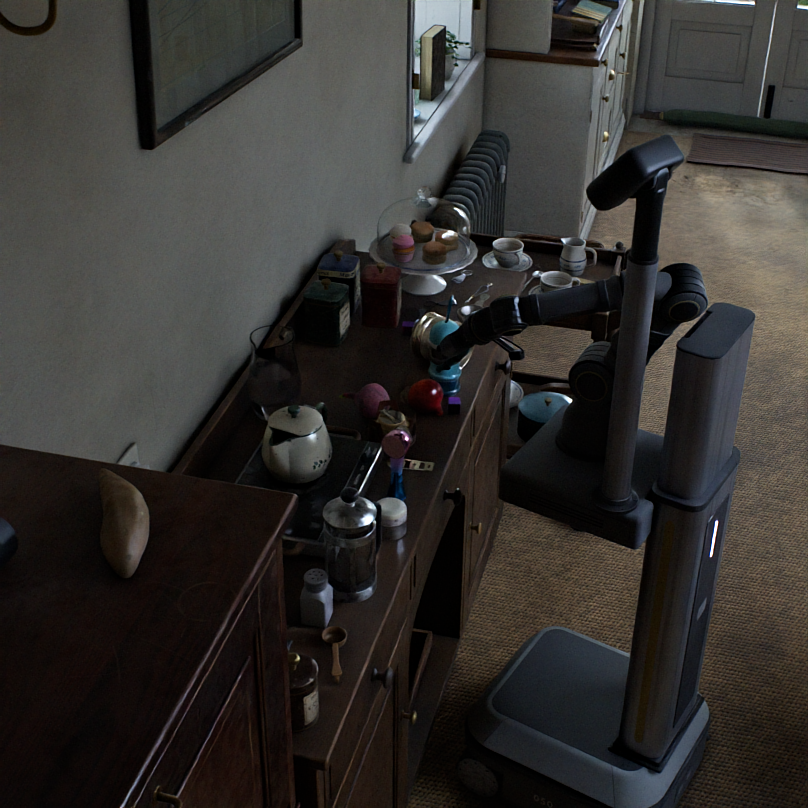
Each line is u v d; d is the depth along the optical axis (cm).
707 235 562.4
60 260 196.1
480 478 324.2
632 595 361.8
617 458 236.8
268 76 272.2
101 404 217.0
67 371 203.5
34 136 183.5
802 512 395.5
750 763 311.0
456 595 320.6
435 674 317.1
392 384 287.6
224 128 252.5
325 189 323.4
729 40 663.0
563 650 307.4
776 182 613.5
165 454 247.3
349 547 219.4
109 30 200.8
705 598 266.3
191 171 239.8
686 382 230.8
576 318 348.5
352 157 342.9
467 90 478.9
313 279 313.6
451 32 470.4
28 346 190.5
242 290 275.6
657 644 261.1
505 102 510.5
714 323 236.2
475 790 300.2
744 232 565.6
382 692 240.2
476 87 494.9
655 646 261.6
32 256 187.8
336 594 225.8
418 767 293.8
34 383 193.8
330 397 282.6
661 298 231.2
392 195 391.1
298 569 233.5
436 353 277.9
